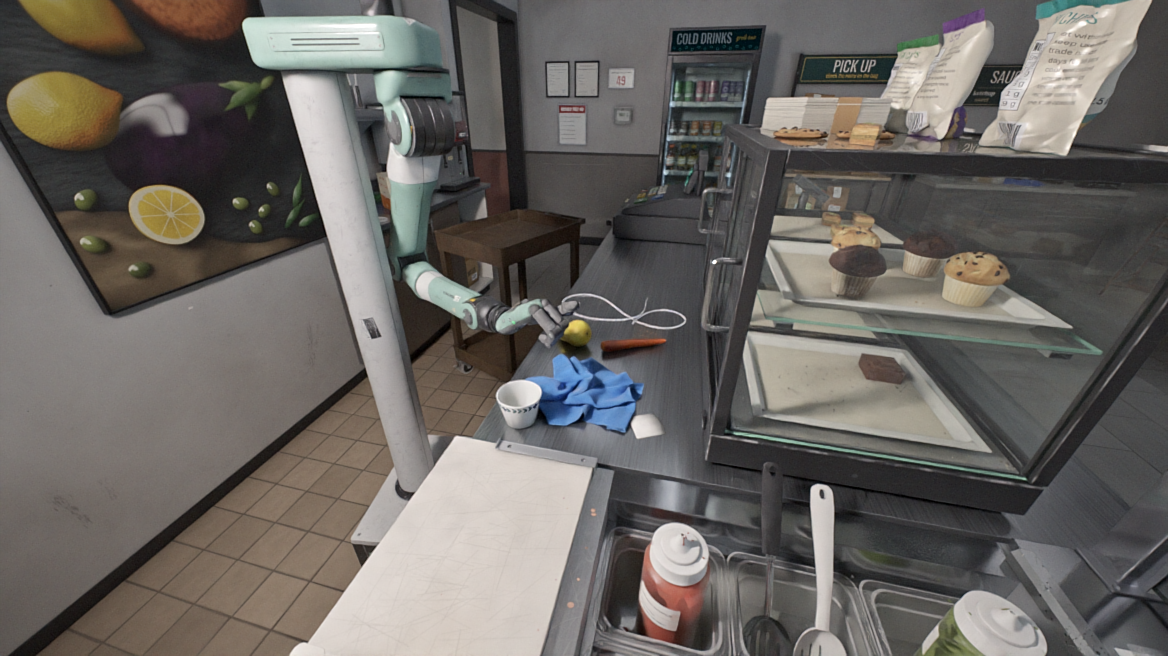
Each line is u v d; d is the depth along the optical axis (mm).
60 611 1273
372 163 2750
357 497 1739
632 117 4138
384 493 1394
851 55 3490
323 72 821
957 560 560
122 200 1291
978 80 3388
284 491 1764
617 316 1204
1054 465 558
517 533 579
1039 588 509
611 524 667
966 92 622
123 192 1291
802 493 657
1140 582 506
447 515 603
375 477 1833
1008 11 3173
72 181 1178
